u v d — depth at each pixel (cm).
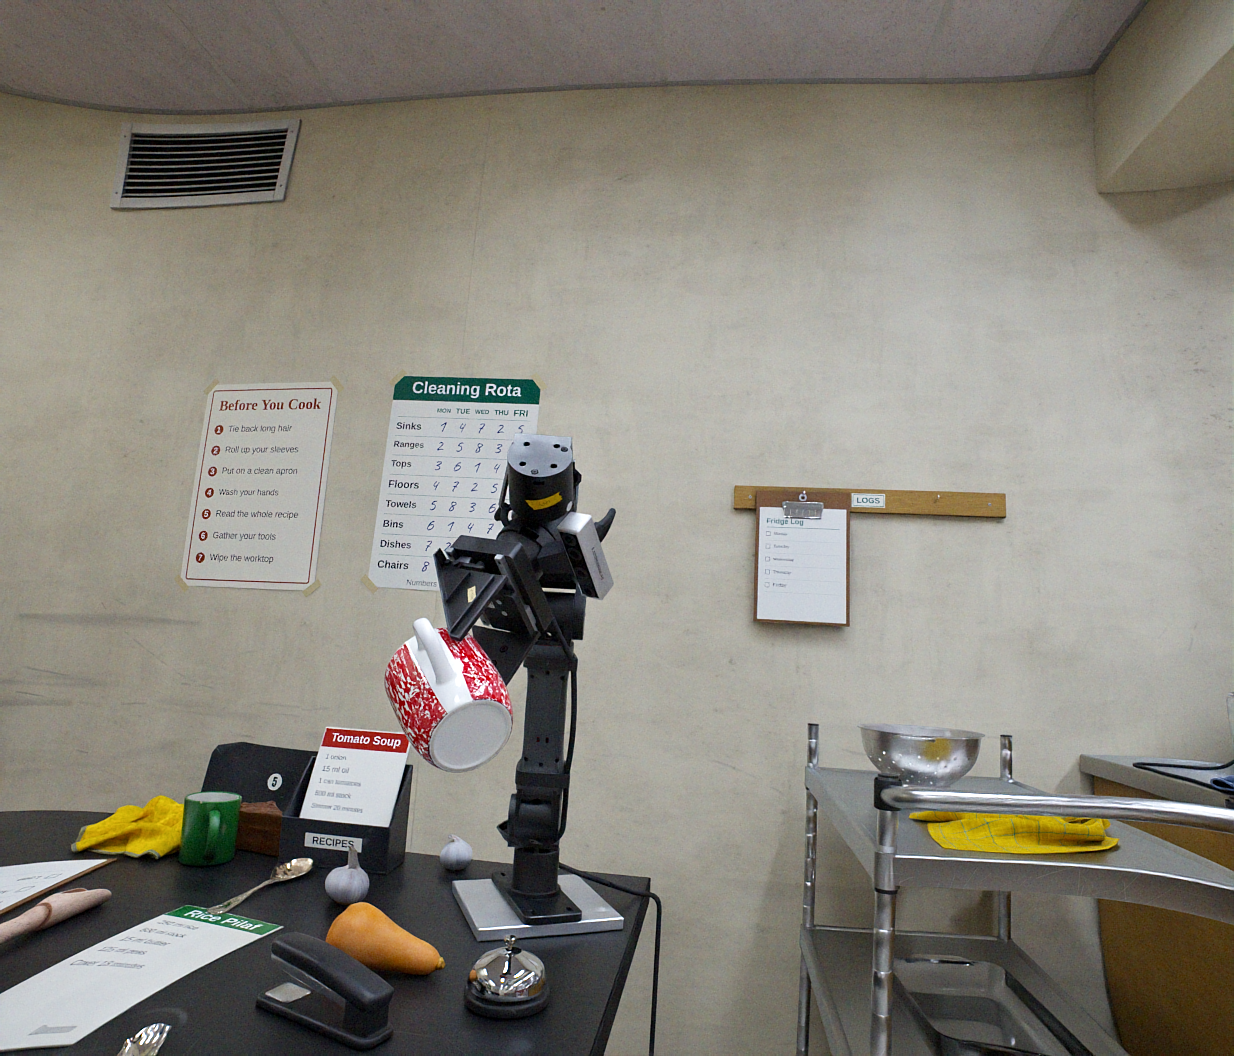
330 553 192.0
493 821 174.4
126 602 196.8
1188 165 175.7
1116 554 168.6
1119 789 147.1
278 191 214.5
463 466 192.0
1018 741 163.8
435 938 82.1
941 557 173.5
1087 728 162.4
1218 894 81.8
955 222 188.7
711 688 174.1
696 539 181.2
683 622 177.8
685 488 184.0
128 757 188.4
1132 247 181.8
